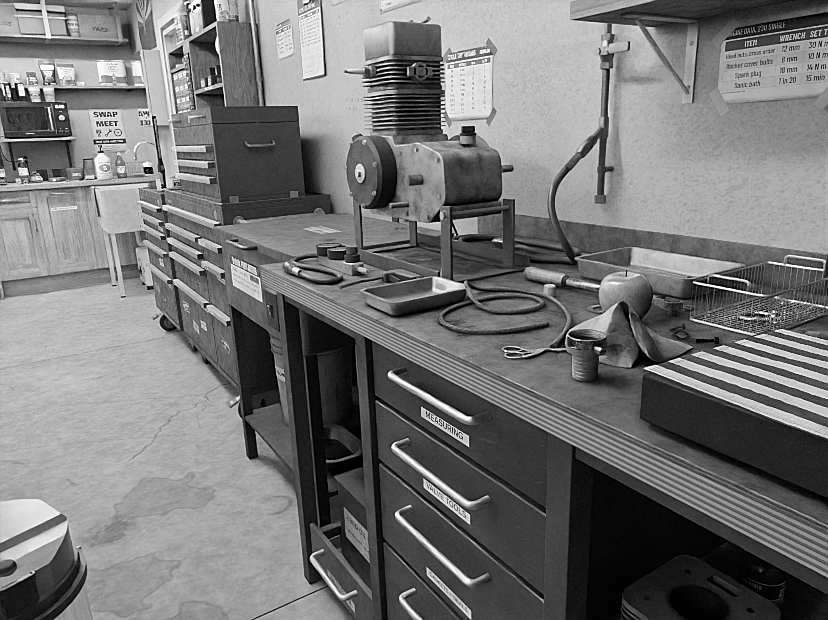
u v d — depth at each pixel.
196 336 3.156
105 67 5.472
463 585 1.012
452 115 1.844
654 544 0.931
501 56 1.626
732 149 1.153
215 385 3.119
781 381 0.571
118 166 5.370
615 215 1.405
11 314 4.605
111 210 4.799
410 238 1.643
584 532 0.771
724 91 1.145
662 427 0.596
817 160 1.035
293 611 1.610
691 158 1.225
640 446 0.598
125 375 3.301
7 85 4.967
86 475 2.314
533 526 0.827
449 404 0.951
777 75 1.062
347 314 1.113
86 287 5.391
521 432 0.813
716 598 0.806
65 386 3.181
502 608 0.926
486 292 1.156
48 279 5.268
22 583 1.080
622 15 1.074
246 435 2.354
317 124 2.640
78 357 3.611
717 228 1.205
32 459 2.448
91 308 4.688
